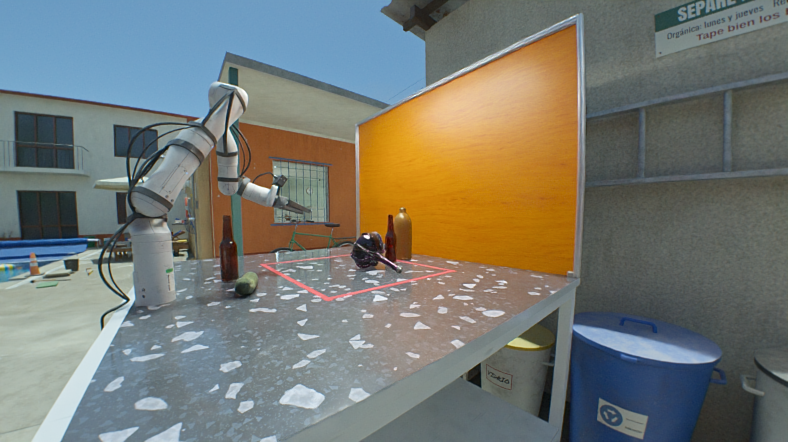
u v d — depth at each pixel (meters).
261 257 1.494
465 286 0.841
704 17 0.899
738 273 0.890
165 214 0.688
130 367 0.371
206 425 0.269
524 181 1.073
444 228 1.417
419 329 0.523
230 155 0.909
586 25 1.231
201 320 0.564
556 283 0.853
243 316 0.592
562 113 0.944
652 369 0.784
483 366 1.375
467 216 1.300
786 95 0.760
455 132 1.326
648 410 0.798
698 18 0.914
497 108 1.143
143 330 0.503
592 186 1.229
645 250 1.123
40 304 2.919
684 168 1.003
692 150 0.979
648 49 1.056
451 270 1.093
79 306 2.920
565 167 0.950
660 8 1.004
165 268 0.676
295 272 1.080
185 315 0.591
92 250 8.526
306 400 0.316
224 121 0.789
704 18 0.900
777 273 0.806
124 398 0.302
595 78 1.227
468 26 1.755
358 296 0.748
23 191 8.481
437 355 0.421
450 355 0.430
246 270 1.122
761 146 0.823
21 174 8.364
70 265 4.887
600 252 1.263
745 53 0.827
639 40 1.077
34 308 2.770
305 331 0.516
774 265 0.812
